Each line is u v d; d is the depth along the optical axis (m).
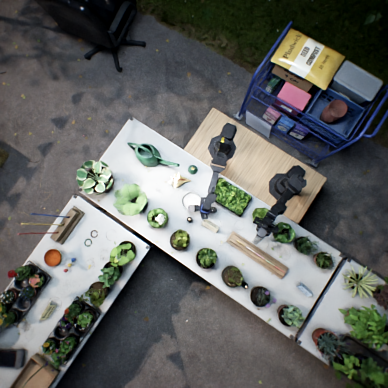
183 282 2.863
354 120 2.305
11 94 3.193
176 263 2.890
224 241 2.216
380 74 3.069
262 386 2.713
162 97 3.125
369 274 2.146
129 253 1.968
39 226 2.989
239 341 2.773
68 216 2.194
